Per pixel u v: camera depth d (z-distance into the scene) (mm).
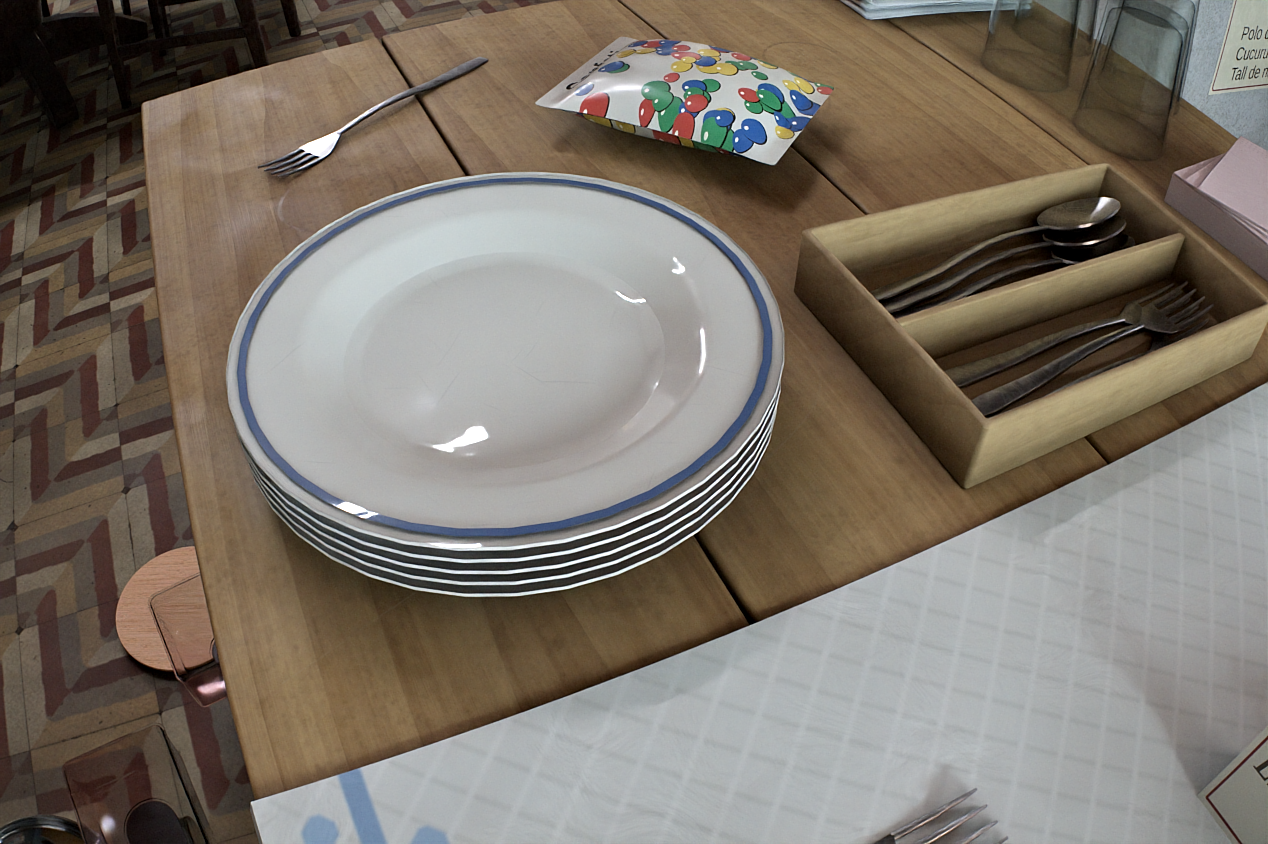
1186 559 402
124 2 2688
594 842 326
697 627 389
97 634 1241
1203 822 315
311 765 346
